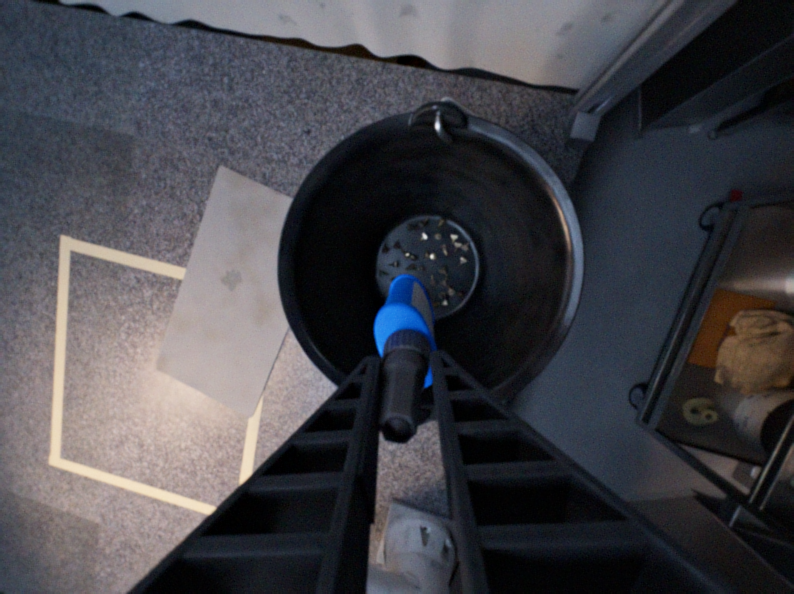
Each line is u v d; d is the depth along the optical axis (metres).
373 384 0.089
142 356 0.667
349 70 0.536
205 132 0.583
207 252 0.612
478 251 0.536
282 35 0.538
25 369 0.713
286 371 0.627
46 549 0.779
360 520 0.060
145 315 0.653
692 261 1.130
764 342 0.889
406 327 0.118
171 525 0.718
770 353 0.893
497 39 0.437
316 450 0.071
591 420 1.253
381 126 0.290
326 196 0.333
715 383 0.990
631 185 1.124
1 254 0.680
